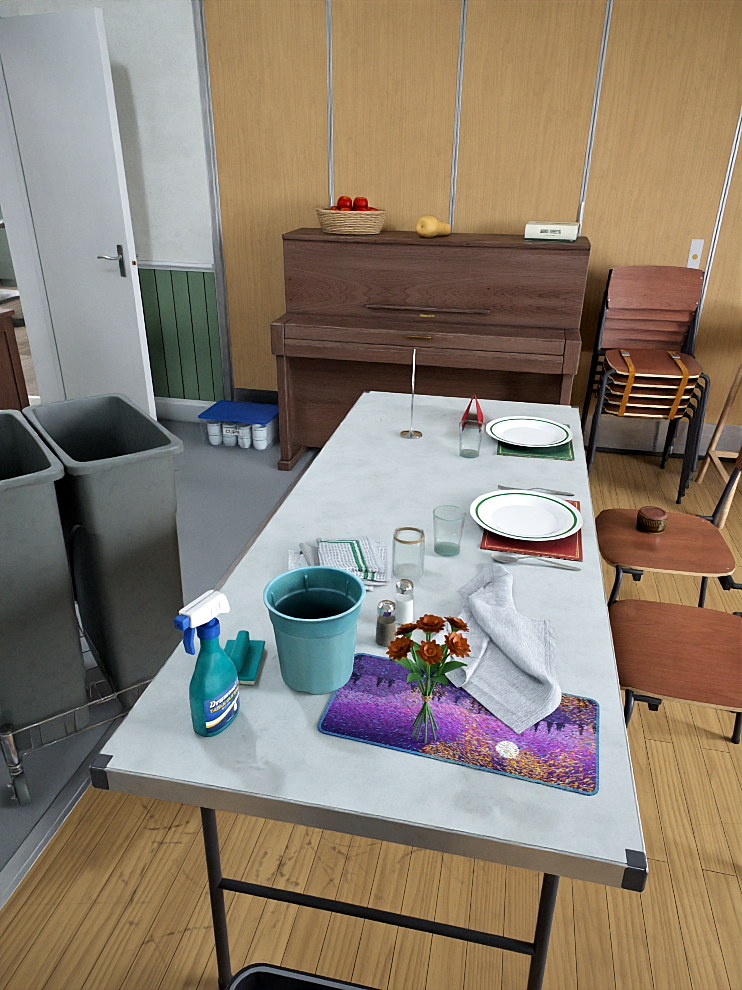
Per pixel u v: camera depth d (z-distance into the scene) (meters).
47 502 1.675
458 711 1.149
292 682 1.179
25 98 3.657
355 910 1.314
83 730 1.972
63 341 4.212
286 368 3.619
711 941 1.598
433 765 1.051
